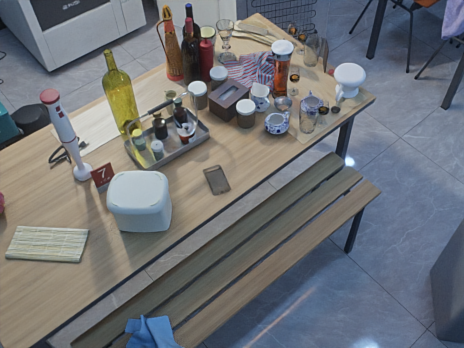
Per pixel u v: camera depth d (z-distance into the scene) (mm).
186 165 1833
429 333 2233
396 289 2356
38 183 1780
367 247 2487
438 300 2225
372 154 2840
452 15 2575
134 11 3276
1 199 1664
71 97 3087
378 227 2556
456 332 2111
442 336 2170
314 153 2840
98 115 1973
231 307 1837
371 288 2358
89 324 2244
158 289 1877
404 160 2816
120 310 1827
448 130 2953
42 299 1524
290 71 2136
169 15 1867
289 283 2369
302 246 1990
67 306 1511
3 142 2536
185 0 3290
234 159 1852
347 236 2523
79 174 1768
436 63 3302
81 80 3177
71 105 3047
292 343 2201
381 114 3025
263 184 2709
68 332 2222
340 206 2103
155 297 1858
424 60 3319
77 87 3140
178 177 1801
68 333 2219
